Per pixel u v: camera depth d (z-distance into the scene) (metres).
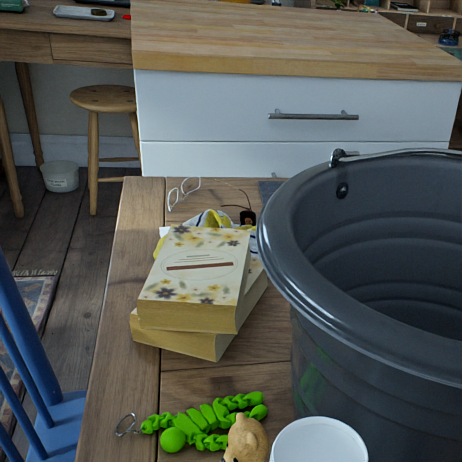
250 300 0.765
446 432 0.430
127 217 0.945
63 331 1.800
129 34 2.032
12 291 0.849
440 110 1.432
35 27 1.960
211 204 1.017
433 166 0.641
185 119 1.265
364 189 0.626
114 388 0.629
